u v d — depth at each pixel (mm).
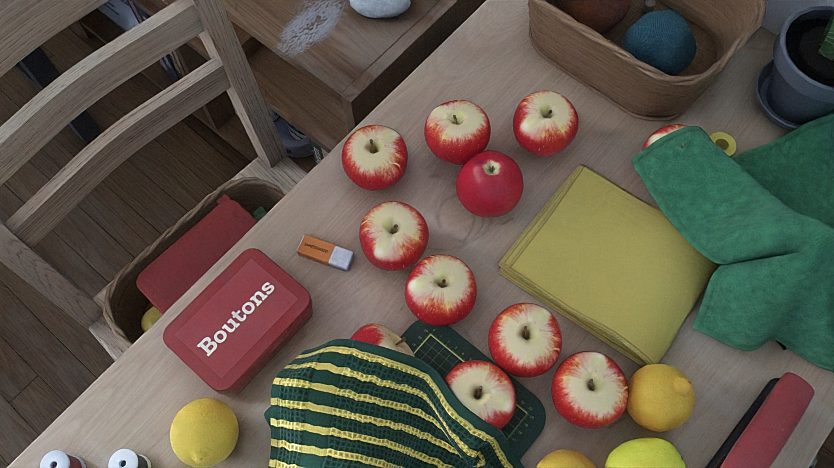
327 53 1083
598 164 913
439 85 963
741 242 762
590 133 931
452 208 892
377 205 832
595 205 879
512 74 968
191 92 1021
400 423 752
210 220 1058
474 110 872
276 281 807
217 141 1795
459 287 784
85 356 1588
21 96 1856
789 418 737
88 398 808
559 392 748
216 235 1048
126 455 741
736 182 816
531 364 756
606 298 825
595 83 939
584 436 785
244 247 876
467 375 745
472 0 1159
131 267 1071
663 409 730
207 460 722
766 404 745
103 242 1693
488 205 840
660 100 886
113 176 1761
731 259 775
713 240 789
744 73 964
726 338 805
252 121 1135
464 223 884
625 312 810
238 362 772
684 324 831
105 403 805
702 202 825
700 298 843
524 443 780
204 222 1057
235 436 746
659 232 852
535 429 785
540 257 854
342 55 1082
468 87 961
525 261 853
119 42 905
